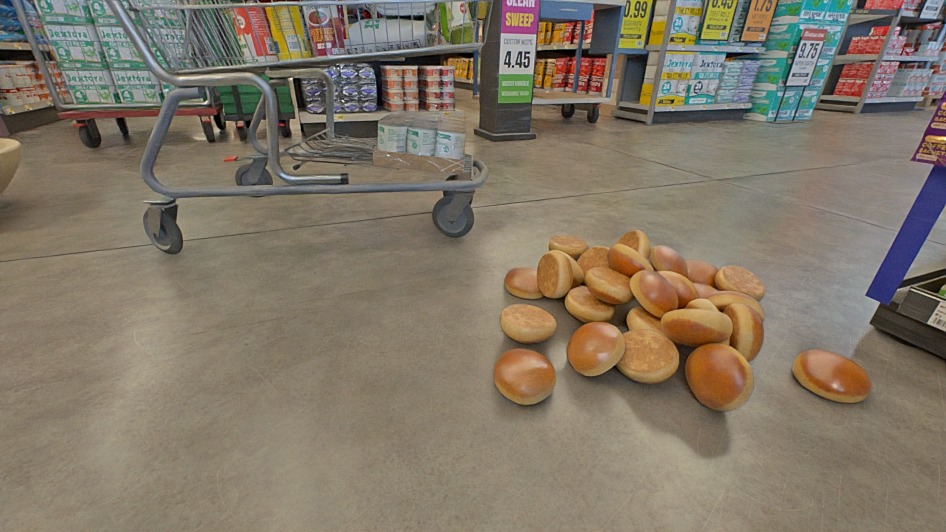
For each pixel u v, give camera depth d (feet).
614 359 2.070
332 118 4.361
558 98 10.385
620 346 2.087
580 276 2.828
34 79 9.623
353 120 8.328
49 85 6.638
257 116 4.458
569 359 2.207
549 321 2.361
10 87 8.756
